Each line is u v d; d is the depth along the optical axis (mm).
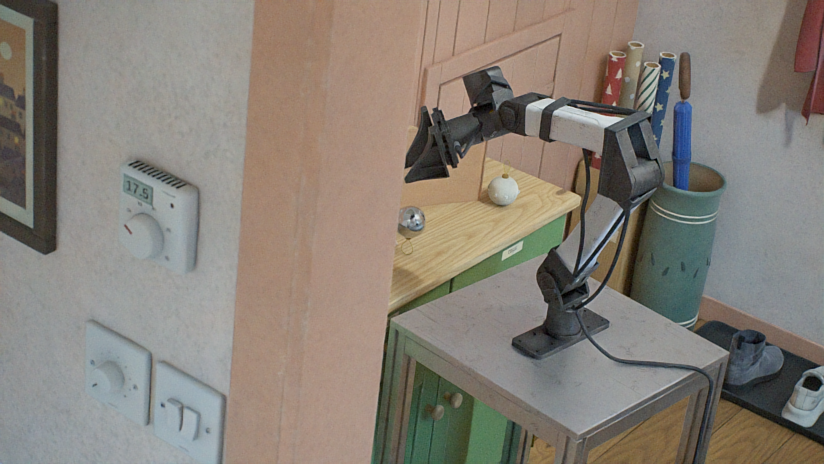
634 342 3010
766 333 4562
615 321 3068
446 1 3722
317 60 1400
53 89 1633
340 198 1484
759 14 4280
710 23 4375
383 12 1432
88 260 1697
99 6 1564
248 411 1597
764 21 4278
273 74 1433
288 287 1507
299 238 1481
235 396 1601
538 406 2794
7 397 1866
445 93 3832
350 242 1523
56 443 1836
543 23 4077
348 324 1573
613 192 2766
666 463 4045
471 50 3864
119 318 1697
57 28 1611
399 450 3116
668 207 4373
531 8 4032
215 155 1532
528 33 4035
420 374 3274
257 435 1600
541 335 2977
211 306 1603
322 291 1516
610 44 4441
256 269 1525
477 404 3539
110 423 1763
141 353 1678
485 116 2951
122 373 1704
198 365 1643
